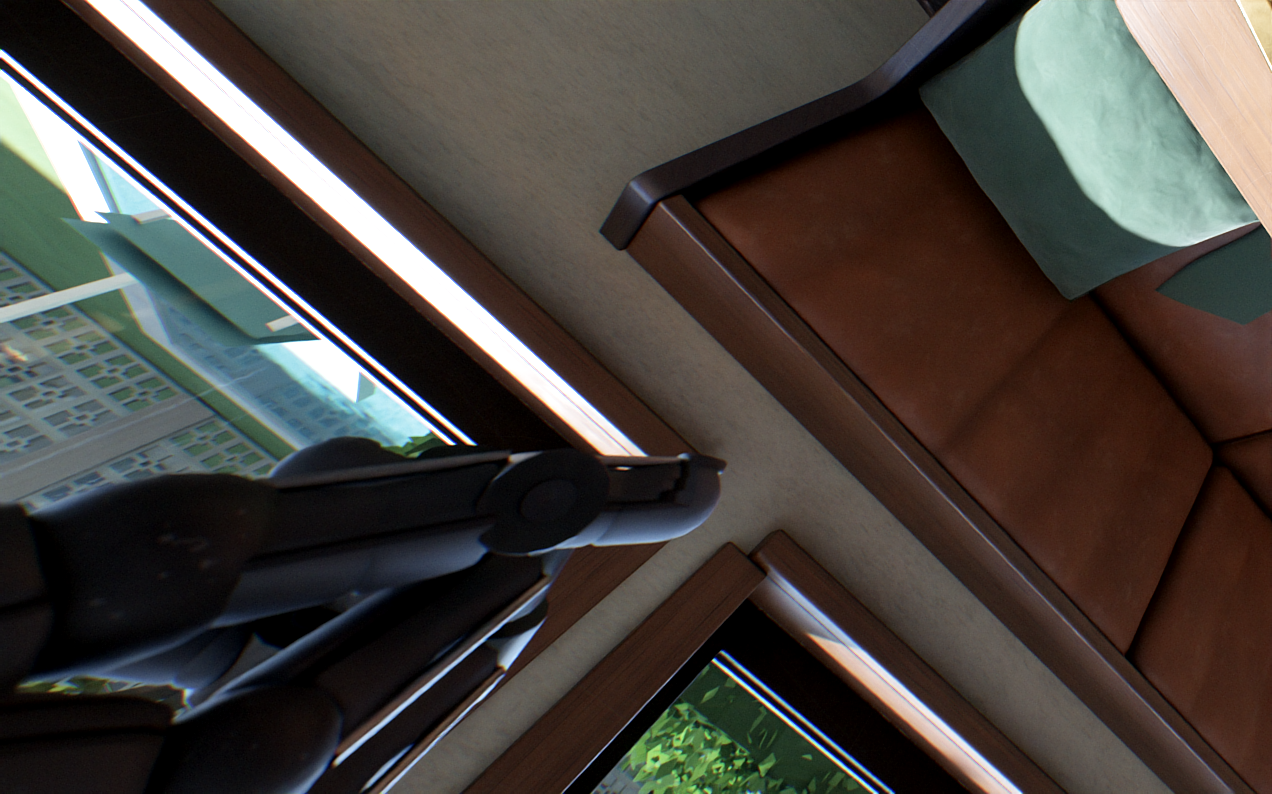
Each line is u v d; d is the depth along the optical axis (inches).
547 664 18.62
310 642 2.65
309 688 2.50
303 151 18.59
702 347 25.23
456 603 3.15
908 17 43.30
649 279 24.79
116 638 2.20
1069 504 29.22
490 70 23.65
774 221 24.21
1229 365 35.89
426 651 2.95
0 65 18.19
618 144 25.97
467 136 22.32
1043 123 26.16
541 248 22.60
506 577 3.42
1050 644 29.12
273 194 20.62
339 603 3.73
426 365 21.64
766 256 23.67
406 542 2.81
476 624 3.25
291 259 20.34
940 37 27.05
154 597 2.25
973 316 29.05
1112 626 28.92
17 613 2.01
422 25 22.65
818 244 25.31
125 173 19.10
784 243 24.24
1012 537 27.21
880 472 26.30
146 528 2.27
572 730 18.14
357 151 19.30
